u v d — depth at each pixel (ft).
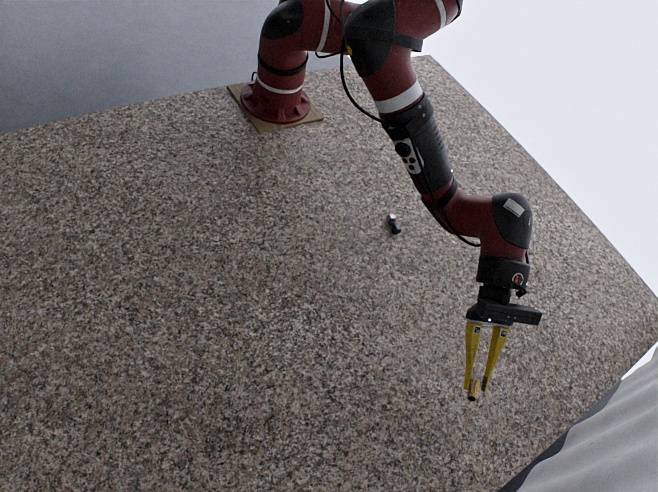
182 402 2.955
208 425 2.913
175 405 2.934
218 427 2.921
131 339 3.105
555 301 4.182
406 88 2.750
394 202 4.400
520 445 3.307
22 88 7.295
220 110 4.570
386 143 4.857
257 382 3.150
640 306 4.423
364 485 2.919
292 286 3.639
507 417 3.416
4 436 2.551
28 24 8.283
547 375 3.708
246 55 9.100
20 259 3.216
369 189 4.419
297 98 4.616
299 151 4.491
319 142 4.628
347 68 5.483
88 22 8.678
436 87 5.706
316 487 2.848
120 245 3.485
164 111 4.391
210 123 4.436
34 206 3.487
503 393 3.525
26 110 7.045
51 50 7.983
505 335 3.019
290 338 3.390
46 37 8.165
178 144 4.192
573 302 4.229
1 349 2.833
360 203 4.292
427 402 3.347
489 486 3.083
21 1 8.670
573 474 2.398
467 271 4.134
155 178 3.917
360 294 3.741
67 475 2.534
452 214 3.193
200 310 3.348
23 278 3.144
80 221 3.515
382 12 2.537
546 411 3.516
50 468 2.529
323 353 3.384
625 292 4.480
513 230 2.880
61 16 8.624
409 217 4.336
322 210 4.140
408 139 2.912
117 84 7.833
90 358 2.962
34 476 2.478
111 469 2.621
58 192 3.612
